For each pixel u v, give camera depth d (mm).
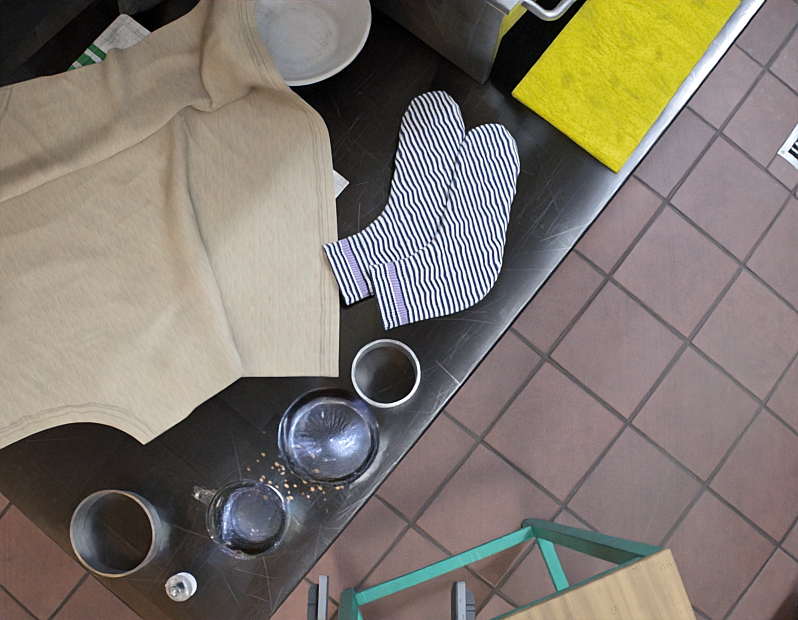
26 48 988
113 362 939
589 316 1915
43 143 969
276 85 929
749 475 1883
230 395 944
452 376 957
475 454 1864
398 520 1837
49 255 952
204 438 936
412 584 1692
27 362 936
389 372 955
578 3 1026
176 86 975
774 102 2010
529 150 997
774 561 1859
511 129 999
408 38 1009
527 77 1003
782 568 1857
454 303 960
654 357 1910
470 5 868
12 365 934
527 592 1828
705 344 1919
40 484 920
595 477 1869
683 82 1017
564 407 1886
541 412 1882
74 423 931
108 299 948
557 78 1005
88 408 932
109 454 929
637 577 996
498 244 971
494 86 1006
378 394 951
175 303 948
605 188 995
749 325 1930
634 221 1950
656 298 1929
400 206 972
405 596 1816
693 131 1988
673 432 1889
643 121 1005
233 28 935
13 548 1789
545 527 1602
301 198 973
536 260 979
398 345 926
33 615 1774
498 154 985
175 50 991
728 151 1985
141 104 976
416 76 1003
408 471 1853
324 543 927
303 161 980
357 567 1820
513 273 976
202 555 919
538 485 1863
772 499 1878
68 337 940
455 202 969
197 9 990
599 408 1889
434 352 960
